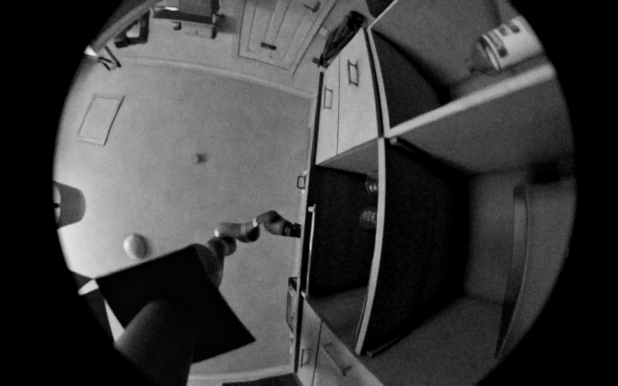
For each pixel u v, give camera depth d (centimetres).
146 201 121.1
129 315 13.4
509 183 32.3
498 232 33.4
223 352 22.1
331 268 58.1
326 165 59.8
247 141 192.7
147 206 121.1
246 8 93.1
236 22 106.1
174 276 22.3
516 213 17.8
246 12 97.6
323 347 28.3
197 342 20.0
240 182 182.9
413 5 27.1
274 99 217.4
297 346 44.9
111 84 91.2
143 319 11.5
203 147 164.5
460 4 19.8
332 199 62.4
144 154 124.1
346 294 54.3
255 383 108.1
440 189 45.7
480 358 10.6
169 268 22.1
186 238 140.8
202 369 96.9
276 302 177.3
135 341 7.0
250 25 114.0
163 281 20.6
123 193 105.0
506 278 25.4
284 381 122.5
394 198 30.9
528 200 8.5
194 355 18.2
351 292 56.0
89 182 76.9
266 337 157.4
